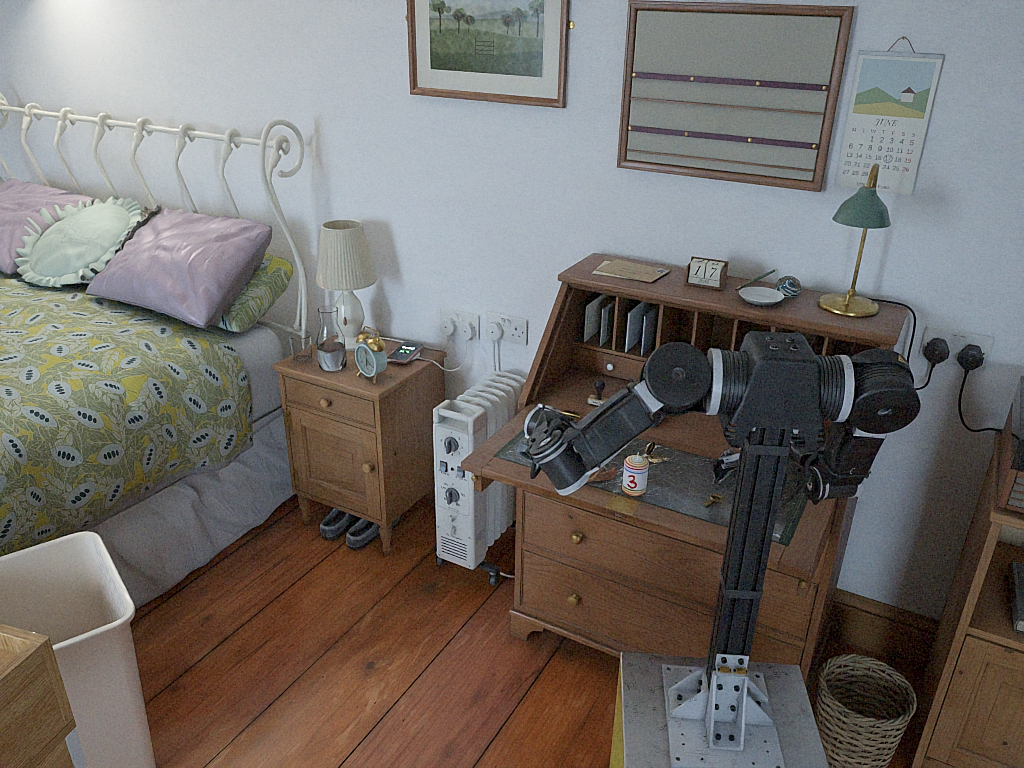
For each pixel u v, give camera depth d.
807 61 1.895
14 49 3.260
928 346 1.989
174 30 2.814
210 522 2.698
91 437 2.179
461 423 2.388
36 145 3.424
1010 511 1.668
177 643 2.382
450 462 2.414
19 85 3.329
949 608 2.072
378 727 2.127
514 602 2.380
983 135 1.795
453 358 2.766
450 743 2.085
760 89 1.967
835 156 1.955
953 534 2.164
